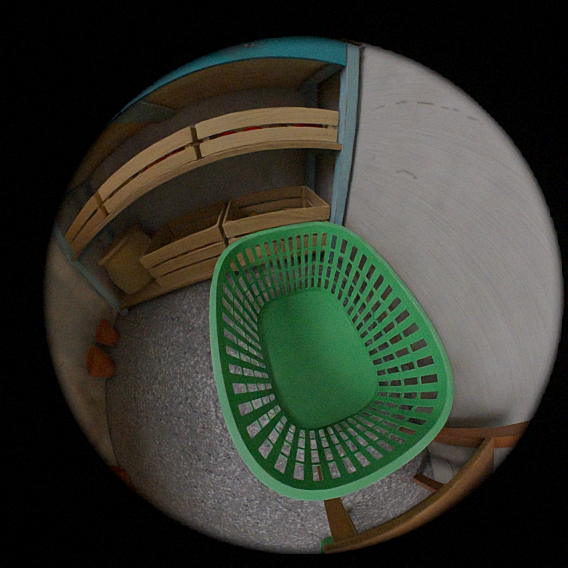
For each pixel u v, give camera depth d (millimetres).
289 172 577
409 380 343
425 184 180
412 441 113
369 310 369
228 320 489
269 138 247
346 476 100
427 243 232
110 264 292
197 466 187
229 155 240
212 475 180
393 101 103
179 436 238
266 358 415
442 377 162
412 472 168
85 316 215
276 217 454
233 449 252
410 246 280
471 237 135
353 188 401
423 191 192
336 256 422
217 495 129
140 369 339
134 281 416
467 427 115
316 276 500
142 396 280
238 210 619
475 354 148
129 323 447
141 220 440
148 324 457
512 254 68
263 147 251
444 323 225
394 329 293
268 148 257
